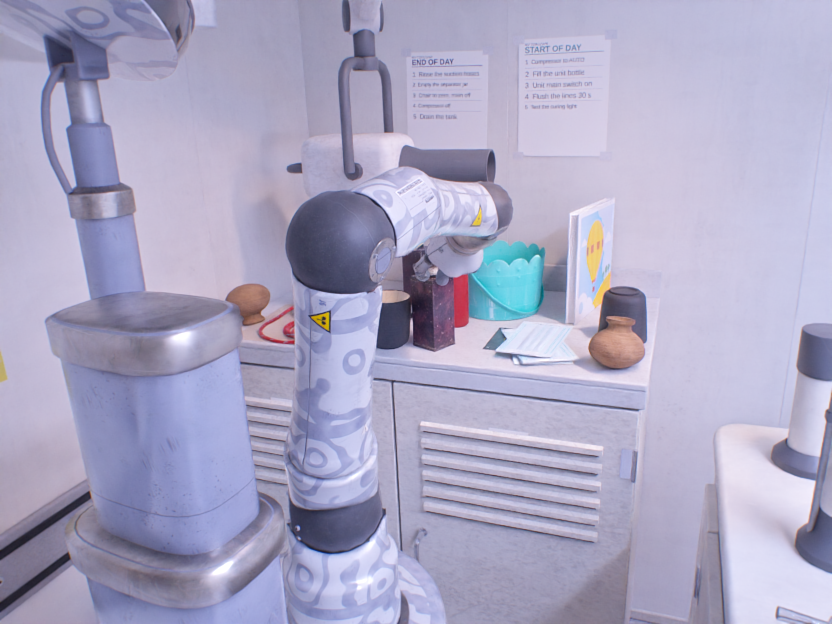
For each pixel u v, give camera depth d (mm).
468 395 1088
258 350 1209
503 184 1496
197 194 1264
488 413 1085
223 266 1356
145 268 1154
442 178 1203
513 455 1086
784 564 758
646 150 1371
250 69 1385
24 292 937
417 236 628
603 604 1123
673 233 1403
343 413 643
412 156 1211
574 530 1094
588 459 1049
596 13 1324
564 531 1097
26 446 958
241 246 1407
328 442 656
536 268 1306
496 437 1086
